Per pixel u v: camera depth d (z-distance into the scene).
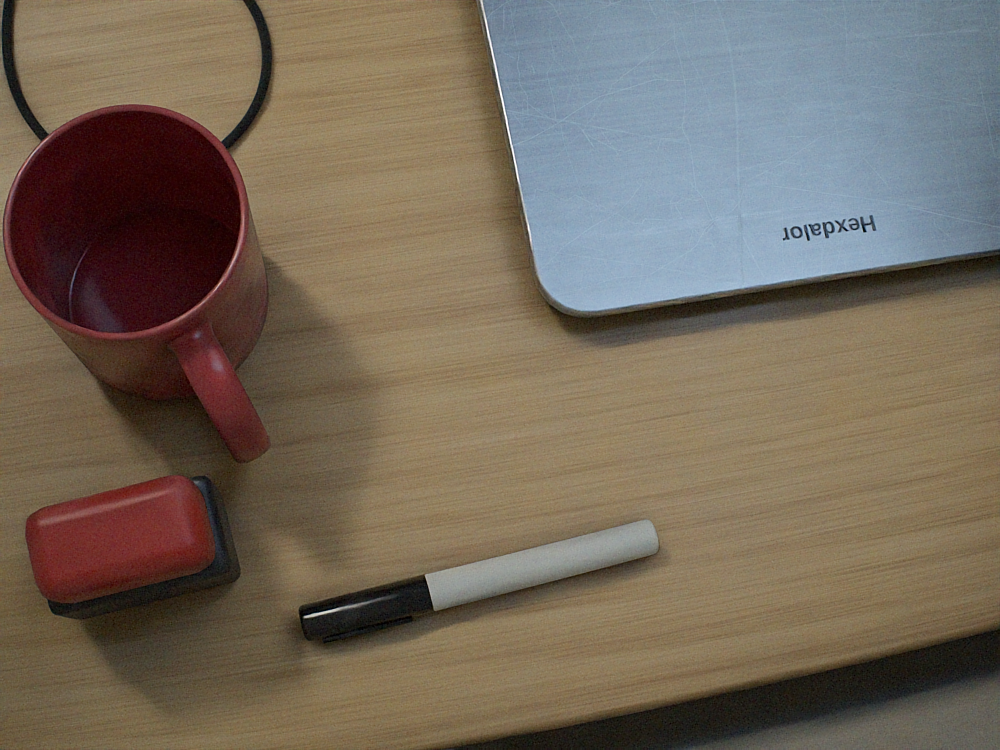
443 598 0.497
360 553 0.511
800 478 0.533
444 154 0.549
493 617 0.510
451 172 0.548
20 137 0.535
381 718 0.498
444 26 0.562
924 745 0.385
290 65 0.552
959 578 0.530
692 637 0.515
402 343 0.530
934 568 0.530
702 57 0.549
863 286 0.553
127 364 0.455
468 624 0.509
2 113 0.536
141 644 0.496
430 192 0.545
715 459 0.531
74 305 0.519
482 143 0.552
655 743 0.586
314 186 0.541
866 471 0.536
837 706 0.577
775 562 0.525
